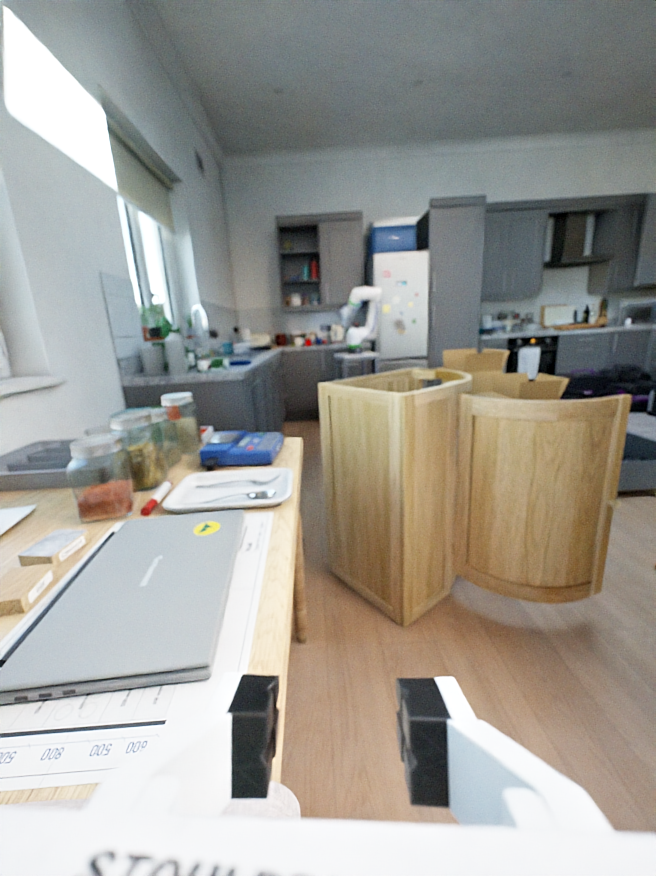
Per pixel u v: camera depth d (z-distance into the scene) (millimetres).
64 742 311
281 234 4413
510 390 2304
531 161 4295
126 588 466
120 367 1761
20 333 1273
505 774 65
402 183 4329
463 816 73
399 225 3952
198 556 525
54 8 1456
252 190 4320
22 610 466
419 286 3956
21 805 270
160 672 352
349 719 1033
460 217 3897
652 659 1156
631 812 806
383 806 841
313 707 1071
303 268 4325
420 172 4304
